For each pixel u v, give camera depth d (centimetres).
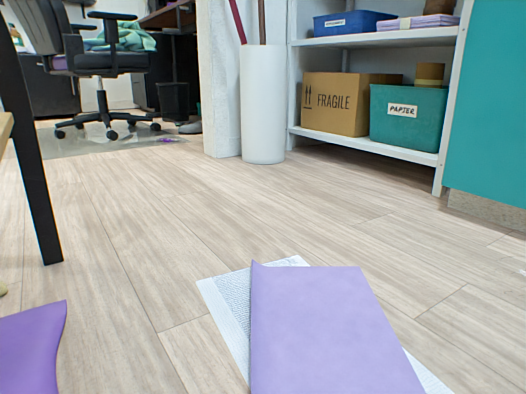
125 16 178.8
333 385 43.8
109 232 85.2
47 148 176.8
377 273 68.8
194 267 70.4
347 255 75.4
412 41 120.6
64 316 53.6
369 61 172.0
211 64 144.5
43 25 168.4
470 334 52.4
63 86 276.1
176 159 155.4
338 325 54.5
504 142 80.8
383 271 69.5
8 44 56.9
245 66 136.7
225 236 83.5
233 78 152.2
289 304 59.2
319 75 152.3
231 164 148.1
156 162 150.1
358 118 142.0
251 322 51.5
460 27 94.8
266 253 75.8
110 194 111.2
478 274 68.3
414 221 92.8
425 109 114.5
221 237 83.0
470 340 51.2
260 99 138.2
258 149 145.4
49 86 270.6
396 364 46.9
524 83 75.4
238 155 164.0
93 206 101.3
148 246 78.6
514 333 52.8
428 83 122.2
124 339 51.2
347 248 78.4
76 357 47.6
